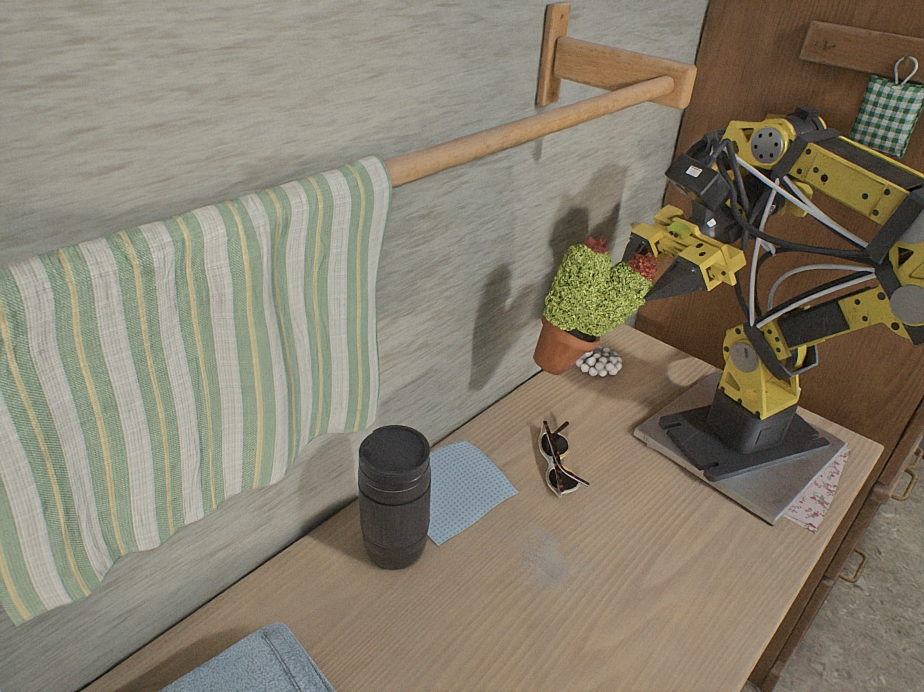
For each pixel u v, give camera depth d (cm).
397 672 69.7
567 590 78.7
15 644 59.6
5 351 31.7
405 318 81.1
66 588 39.3
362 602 76.0
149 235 35.2
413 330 83.2
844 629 166.9
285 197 40.4
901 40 88.1
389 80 64.1
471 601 76.9
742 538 86.3
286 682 61.9
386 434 75.1
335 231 43.8
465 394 99.1
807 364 90.7
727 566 82.6
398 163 46.4
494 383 104.2
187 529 69.1
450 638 73.1
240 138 55.2
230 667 63.1
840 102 96.6
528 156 85.8
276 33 53.6
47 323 32.8
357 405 52.4
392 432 75.4
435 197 75.9
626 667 71.4
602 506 89.4
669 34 99.0
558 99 83.0
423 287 81.1
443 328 87.8
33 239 46.8
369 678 69.0
